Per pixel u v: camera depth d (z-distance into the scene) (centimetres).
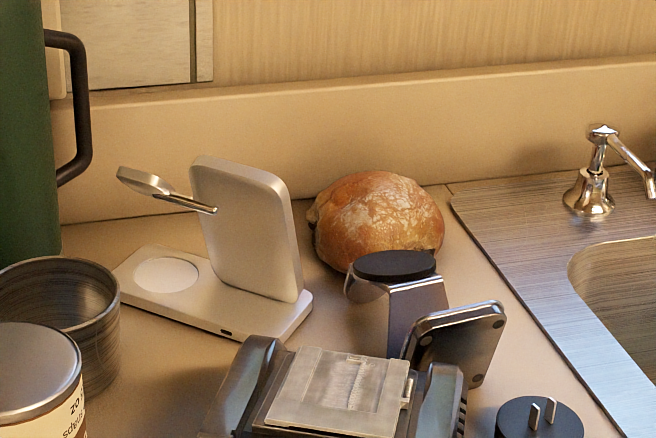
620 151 87.7
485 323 68.1
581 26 96.0
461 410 64.0
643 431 70.0
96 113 83.7
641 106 98.5
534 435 66.2
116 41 84.1
